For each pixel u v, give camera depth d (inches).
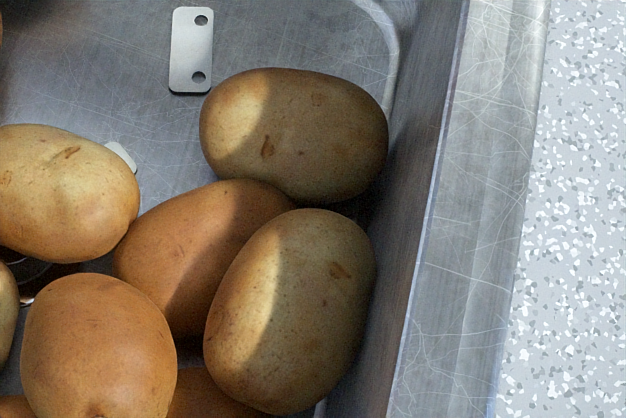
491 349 16.22
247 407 20.29
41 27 25.59
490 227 17.04
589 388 16.28
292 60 25.84
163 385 18.53
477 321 16.39
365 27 26.41
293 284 19.38
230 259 21.23
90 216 20.95
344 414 20.04
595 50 18.77
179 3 26.20
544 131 18.00
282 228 20.08
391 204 21.33
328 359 19.44
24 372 18.59
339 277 19.84
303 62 25.85
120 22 25.84
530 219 17.32
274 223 20.33
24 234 21.21
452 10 19.88
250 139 22.33
